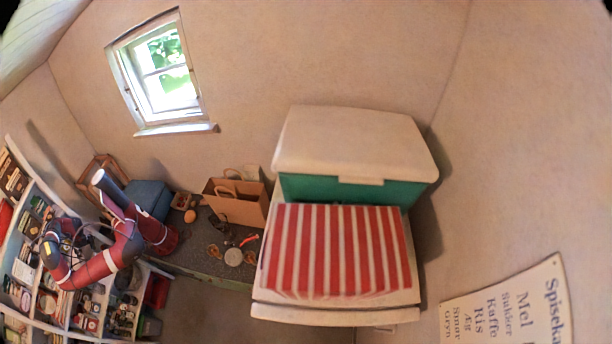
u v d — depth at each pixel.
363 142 0.438
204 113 0.715
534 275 0.165
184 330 1.257
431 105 0.581
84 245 0.562
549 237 0.155
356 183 0.430
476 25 0.282
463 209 0.445
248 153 0.855
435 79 0.501
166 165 0.961
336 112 0.519
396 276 0.338
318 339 1.332
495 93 0.295
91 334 0.470
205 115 0.723
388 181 0.422
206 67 0.529
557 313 0.082
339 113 0.516
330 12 0.393
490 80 0.302
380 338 0.855
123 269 1.107
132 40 0.398
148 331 1.017
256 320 1.419
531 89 0.182
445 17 0.331
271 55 0.508
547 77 0.132
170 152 0.872
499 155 0.309
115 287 0.982
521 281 0.192
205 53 0.487
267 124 0.724
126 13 0.284
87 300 0.540
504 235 0.278
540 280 0.147
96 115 0.625
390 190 0.441
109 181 0.520
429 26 0.370
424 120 0.635
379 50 0.467
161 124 0.752
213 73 0.550
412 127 0.491
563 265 0.107
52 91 0.333
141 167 0.993
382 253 0.370
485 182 0.360
